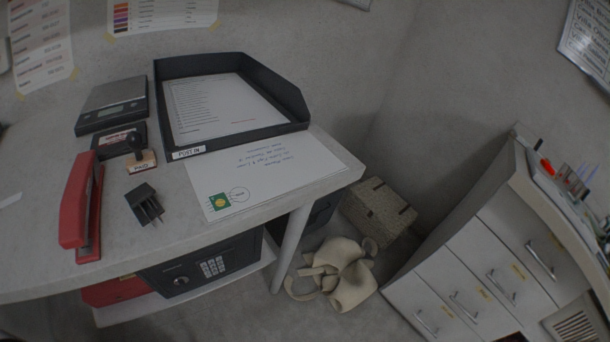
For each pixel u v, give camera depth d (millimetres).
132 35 346
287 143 352
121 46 342
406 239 1232
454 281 531
